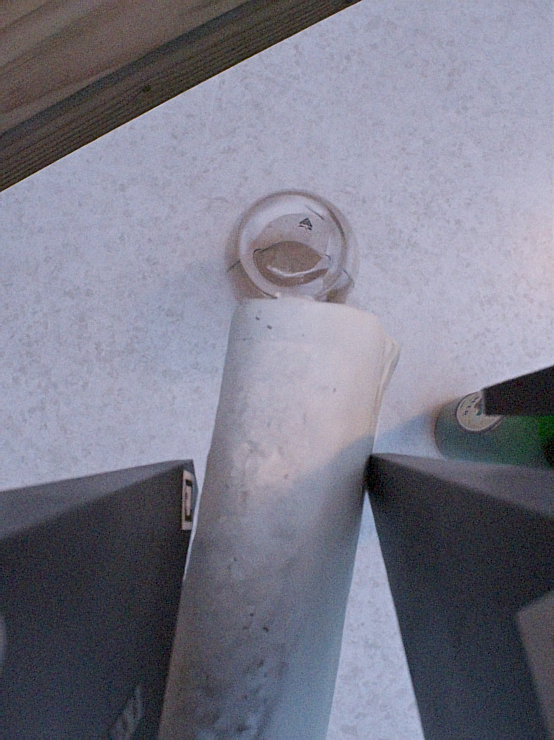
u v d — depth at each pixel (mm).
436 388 354
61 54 339
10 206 360
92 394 352
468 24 373
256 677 90
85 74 366
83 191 361
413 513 77
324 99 367
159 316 356
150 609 74
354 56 370
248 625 92
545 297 359
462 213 363
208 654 93
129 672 63
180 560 97
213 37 406
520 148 367
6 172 421
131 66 389
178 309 356
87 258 358
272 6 408
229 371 109
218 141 365
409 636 81
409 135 366
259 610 93
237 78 368
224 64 442
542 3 374
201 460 350
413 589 78
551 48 372
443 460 89
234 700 90
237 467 99
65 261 358
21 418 350
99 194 361
